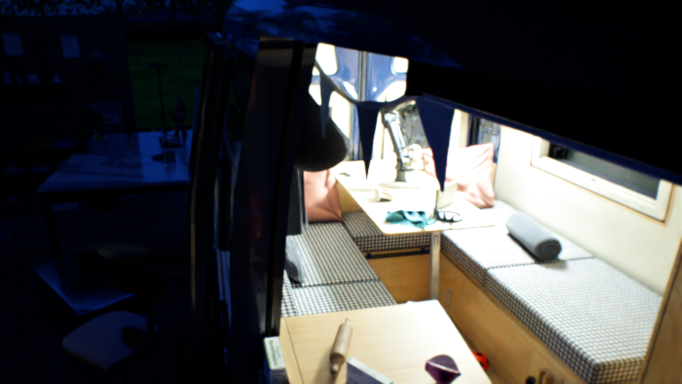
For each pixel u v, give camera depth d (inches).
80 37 205.43
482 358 88.98
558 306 78.45
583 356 67.80
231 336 51.70
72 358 111.34
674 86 5.20
